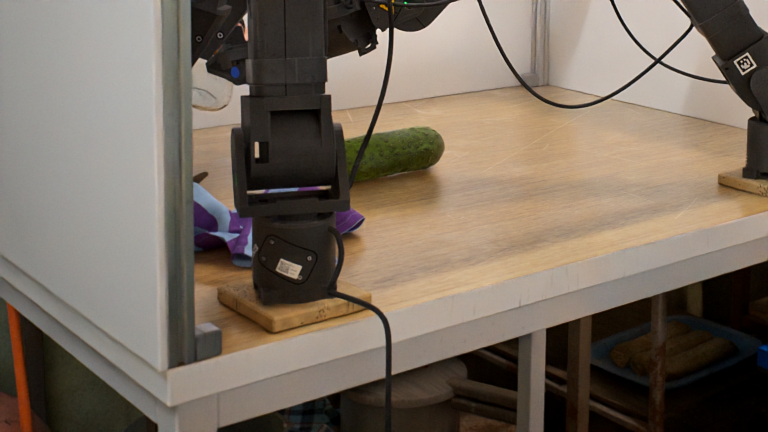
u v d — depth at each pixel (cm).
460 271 101.9
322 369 90.6
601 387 241.3
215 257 104.1
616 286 109.9
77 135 88.8
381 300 94.9
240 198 89.6
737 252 120.5
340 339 90.1
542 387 189.6
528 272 102.0
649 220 117.3
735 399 293.1
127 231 83.3
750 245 121.7
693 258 116.3
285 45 91.5
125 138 82.4
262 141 90.3
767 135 127.0
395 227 113.5
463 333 99.0
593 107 169.8
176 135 80.3
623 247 109.0
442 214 117.9
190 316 82.0
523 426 189.8
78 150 88.9
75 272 91.0
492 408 219.4
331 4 124.5
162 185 79.6
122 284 84.6
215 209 107.9
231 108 154.3
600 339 265.3
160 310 80.6
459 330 98.7
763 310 296.2
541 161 139.1
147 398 86.8
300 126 91.7
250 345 85.8
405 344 95.3
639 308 284.0
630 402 234.9
